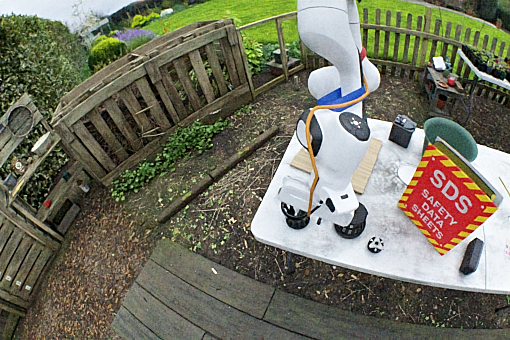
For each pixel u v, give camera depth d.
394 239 0.601
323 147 0.407
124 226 1.795
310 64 3.032
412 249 0.560
